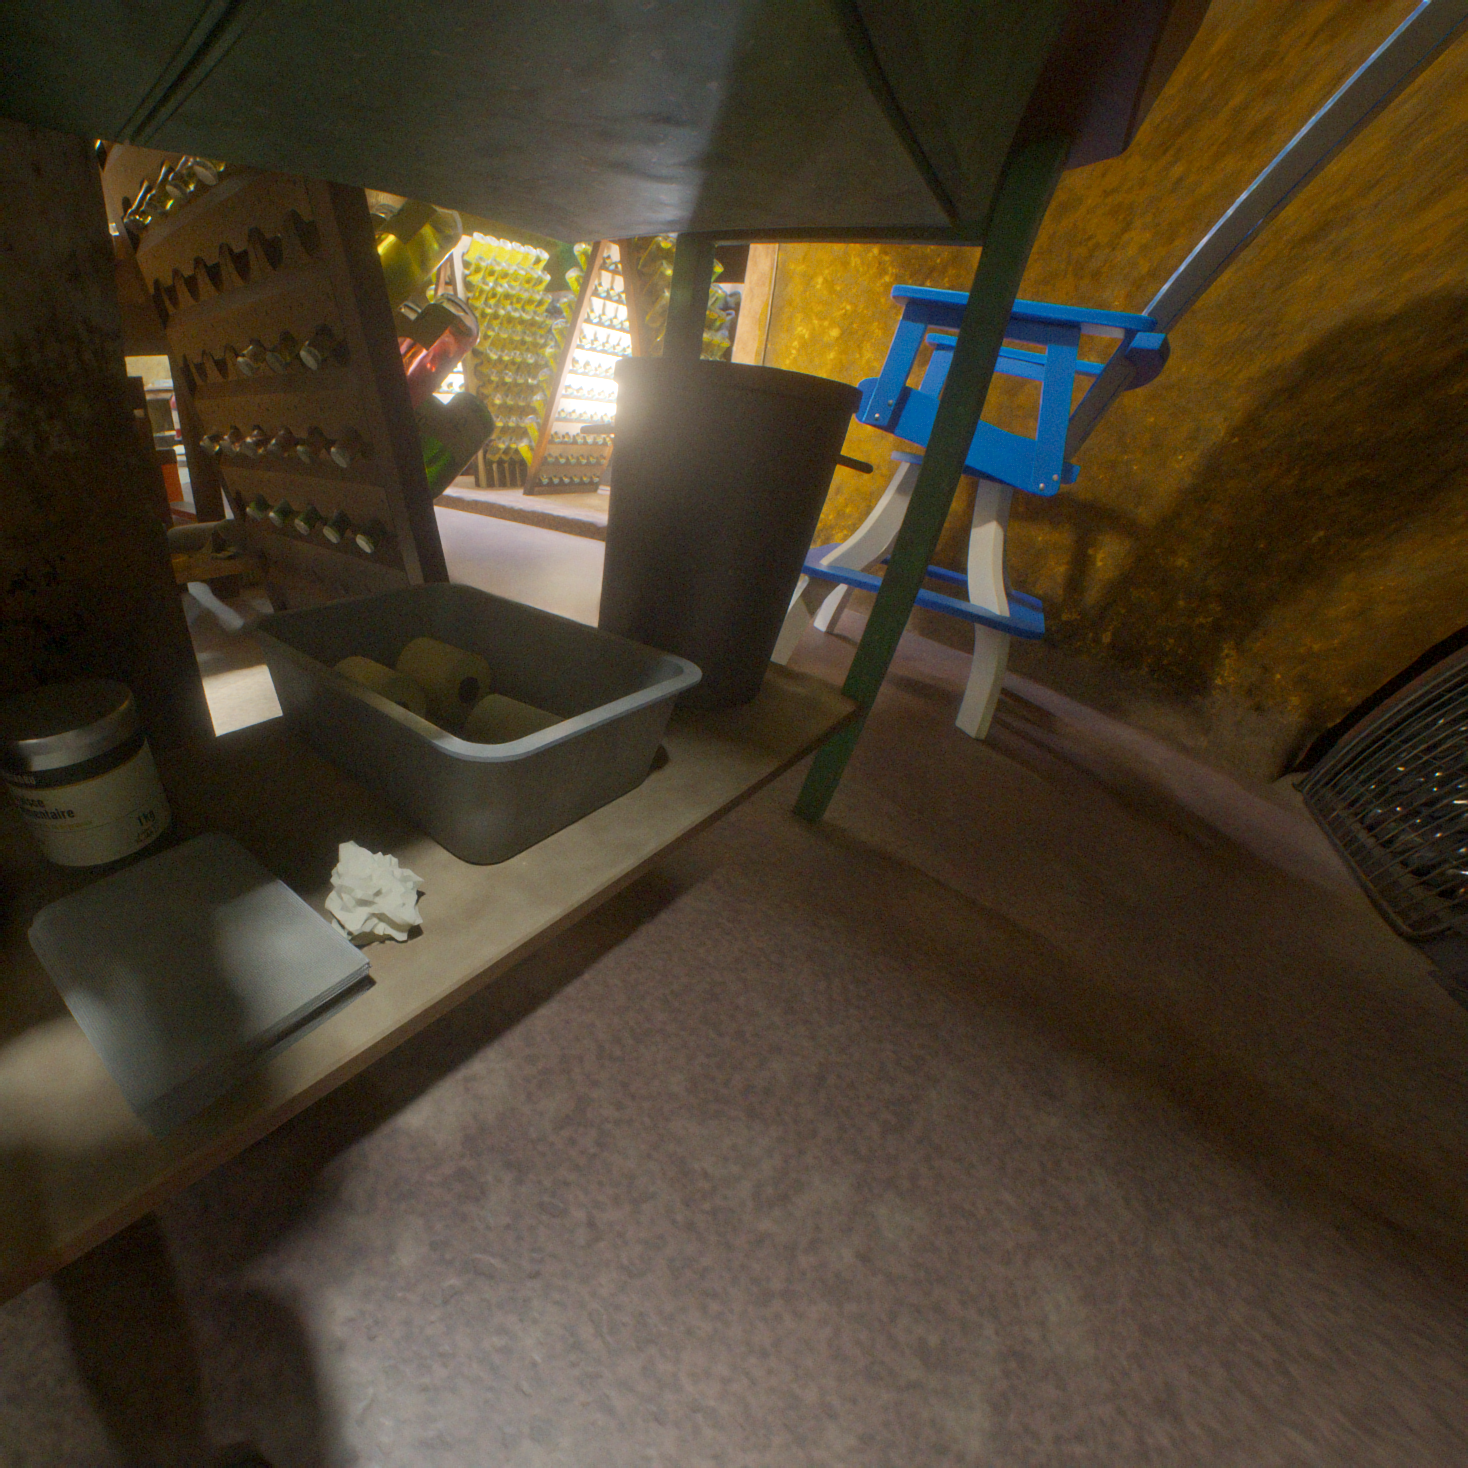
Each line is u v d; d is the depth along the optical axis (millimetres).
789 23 192
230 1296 422
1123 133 397
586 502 3412
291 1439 354
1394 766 977
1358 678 1205
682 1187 504
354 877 392
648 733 535
